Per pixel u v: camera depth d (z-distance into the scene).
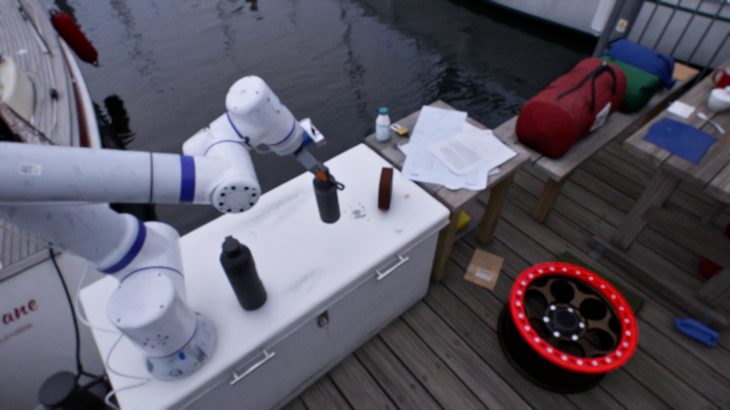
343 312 1.472
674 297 1.890
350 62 5.594
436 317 1.884
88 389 1.678
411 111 4.792
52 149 0.692
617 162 2.579
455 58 5.623
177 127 4.653
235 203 0.844
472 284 1.998
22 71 3.262
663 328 1.830
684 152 1.496
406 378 1.700
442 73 5.360
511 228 2.233
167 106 4.942
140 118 4.783
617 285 1.947
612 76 1.872
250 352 1.186
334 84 5.219
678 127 1.596
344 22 6.452
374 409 1.621
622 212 2.298
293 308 1.261
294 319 1.244
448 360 1.748
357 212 1.523
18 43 3.826
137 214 3.760
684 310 1.882
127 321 0.929
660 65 2.182
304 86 5.198
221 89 5.181
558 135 1.826
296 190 1.608
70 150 0.706
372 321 1.709
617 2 2.745
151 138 4.523
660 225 1.824
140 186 0.746
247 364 1.215
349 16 6.601
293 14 6.687
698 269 2.036
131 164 0.739
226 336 1.202
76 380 1.480
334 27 6.337
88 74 5.486
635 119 2.134
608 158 2.606
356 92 5.085
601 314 1.757
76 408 1.519
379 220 1.496
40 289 2.169
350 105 4.896
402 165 1.697
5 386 2.186
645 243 2.150
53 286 2.199
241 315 1.247
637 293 1.950
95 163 0.710
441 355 1.763
